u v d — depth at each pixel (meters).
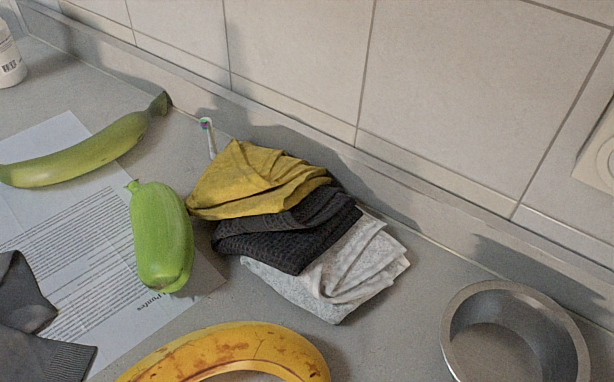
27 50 0.840
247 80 0.617
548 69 0.380
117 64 0.752
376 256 0.522
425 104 0.476
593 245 0.459
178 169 0.640
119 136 0.626
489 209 0.512
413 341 0.481
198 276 0.526
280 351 0.427
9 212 0.580
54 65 0.807
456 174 0.509
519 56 0.388
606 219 0.432
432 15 0.411
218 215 0.536
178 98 0.707
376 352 0.472
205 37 0.612
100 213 0.583
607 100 0.366
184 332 0.481
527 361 0.466
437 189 0.530
